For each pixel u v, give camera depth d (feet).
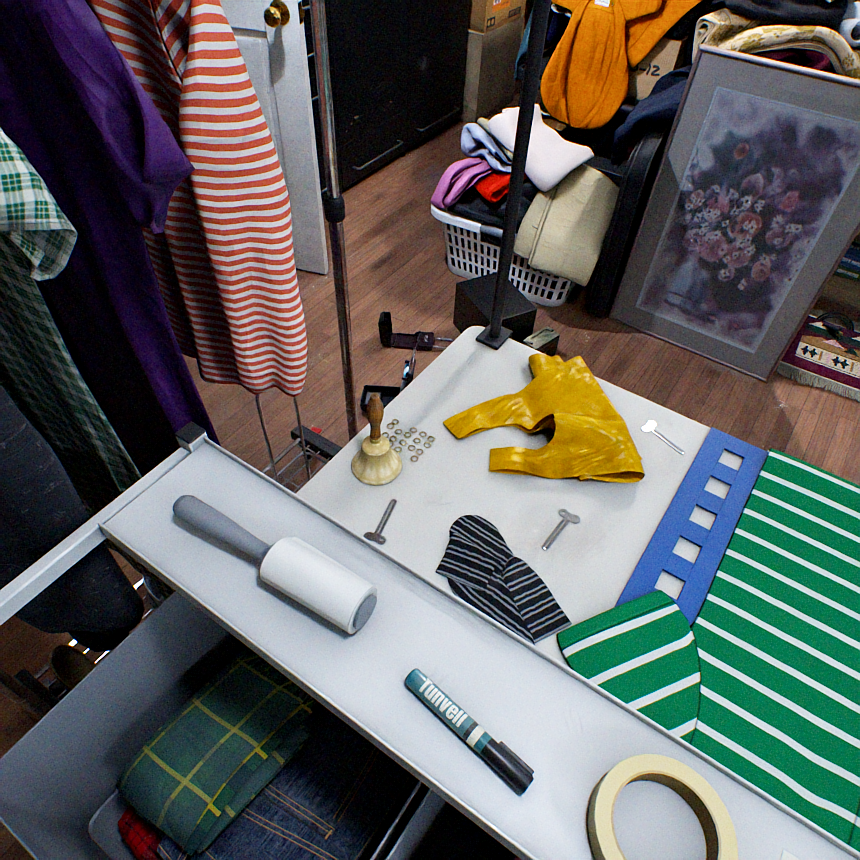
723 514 3.213
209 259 2.487
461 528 3.129
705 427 3.626
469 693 1.818
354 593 1.843
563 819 1.619
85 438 2.585
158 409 3.040
